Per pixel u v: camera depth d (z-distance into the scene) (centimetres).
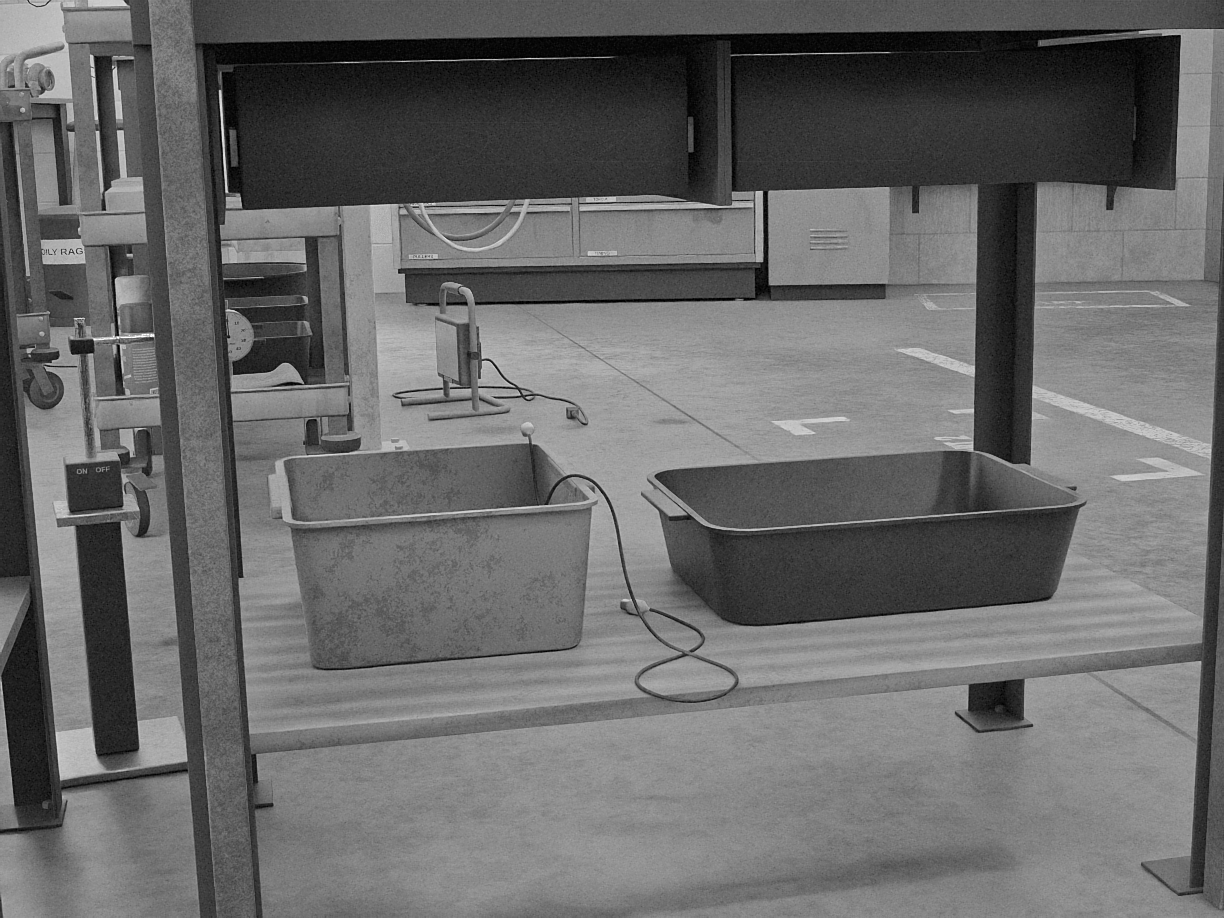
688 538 170.9
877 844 171.2
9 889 165.5
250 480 351.2
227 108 175.8
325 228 301.5
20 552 179.8
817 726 204.2
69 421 426.3
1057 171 152.4
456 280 659.9
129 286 312.7
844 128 147.5
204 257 125.2
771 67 145.2
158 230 128.2
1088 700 210.5
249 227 298.8
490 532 152.2
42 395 443.1
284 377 314.2
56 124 706.3
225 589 130.2
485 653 155.4
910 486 191.9
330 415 308.2
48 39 703.8
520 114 141.5
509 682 148.8
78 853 173.4
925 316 592.6
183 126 123.2
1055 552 166.8
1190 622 160.7
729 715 208.7
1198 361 477.7
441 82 139.7
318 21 127.3
